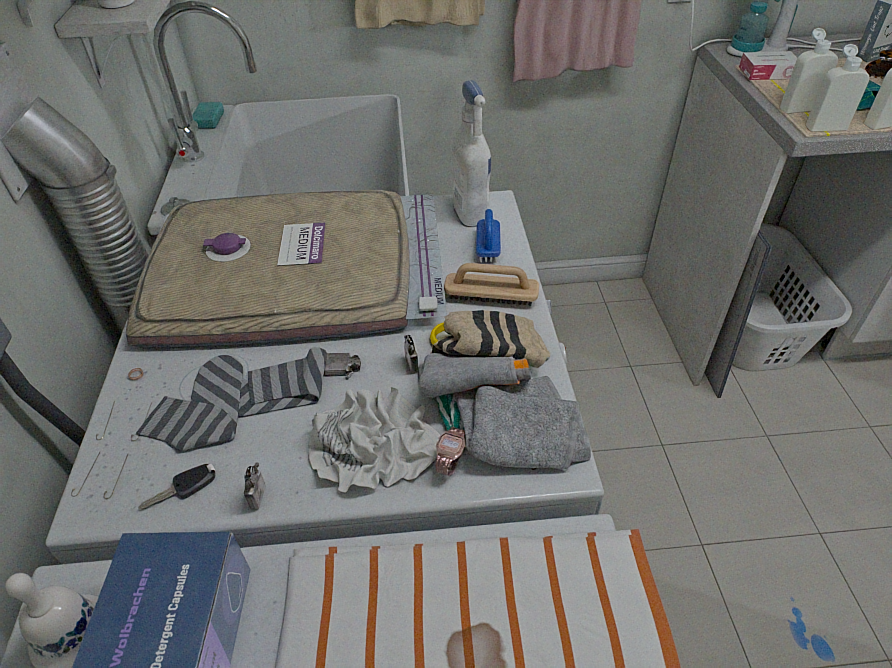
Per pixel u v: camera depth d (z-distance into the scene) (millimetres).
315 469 831
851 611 1653
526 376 833
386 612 698
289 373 942
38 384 1005
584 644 670
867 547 1773
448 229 1191
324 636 681
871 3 1928
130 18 1150
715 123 1897
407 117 2049
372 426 863
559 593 708
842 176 2085
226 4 1776
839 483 1915
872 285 1989
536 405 829
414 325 1014
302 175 2001
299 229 1106
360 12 1746
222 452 854
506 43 1916
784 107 1611
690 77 2039
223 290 1001
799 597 1682
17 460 938
